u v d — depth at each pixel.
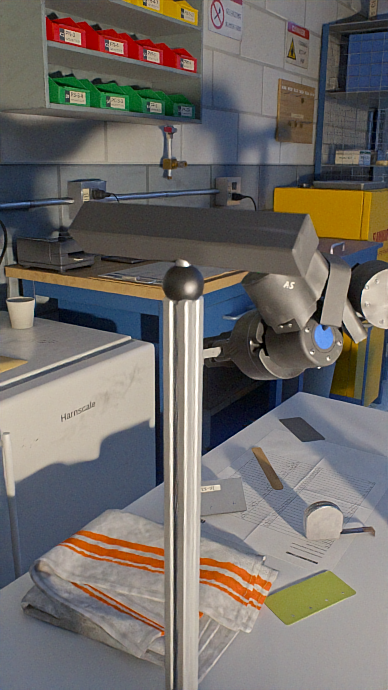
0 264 1.409
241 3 2.289
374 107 3.655
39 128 1.578
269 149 2.679
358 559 0.810
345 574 0.780
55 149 1.637
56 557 0.736
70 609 0.675
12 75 1.377
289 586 0.757
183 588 0.453
